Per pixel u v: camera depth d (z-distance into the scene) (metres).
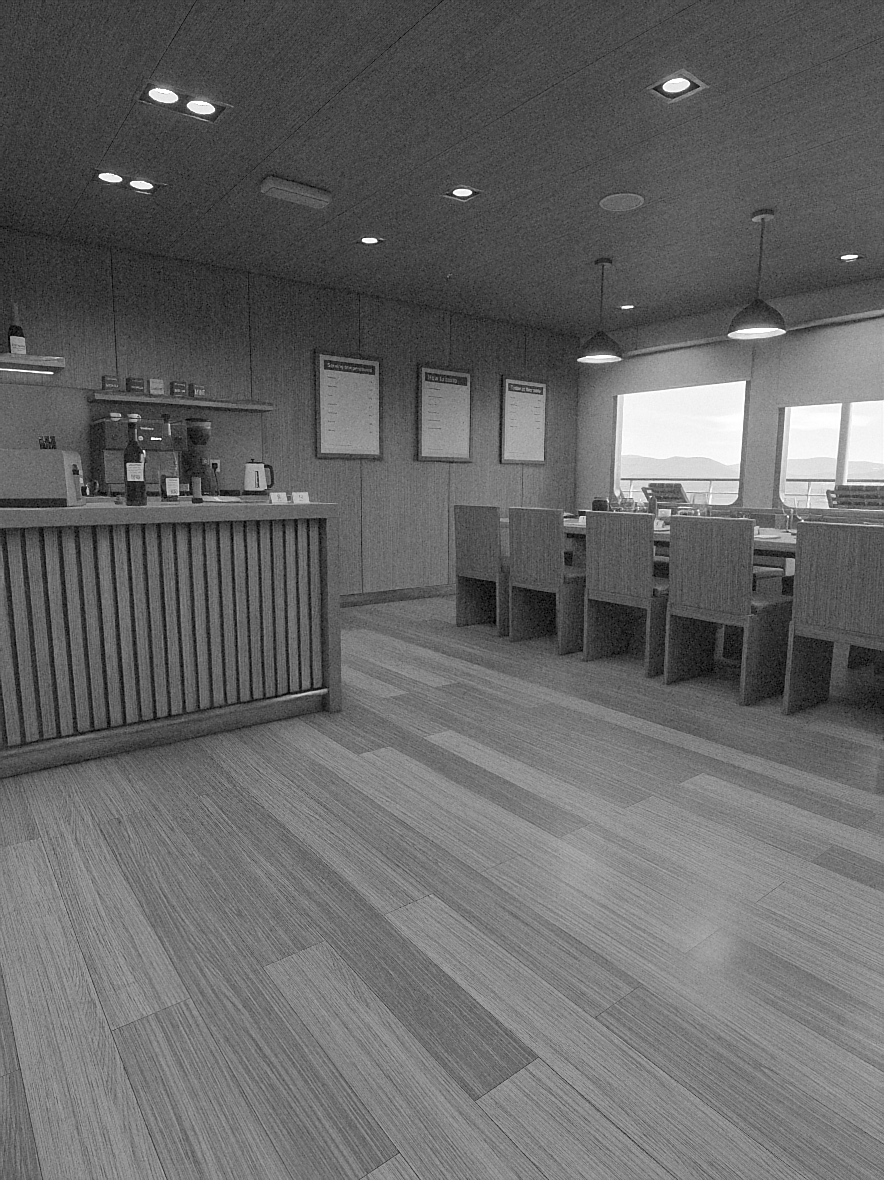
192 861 1.827
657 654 3.636
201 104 2.655
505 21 2.116
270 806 2.148
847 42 2.167
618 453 6.658
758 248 4.164
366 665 3.826
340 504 5.436
